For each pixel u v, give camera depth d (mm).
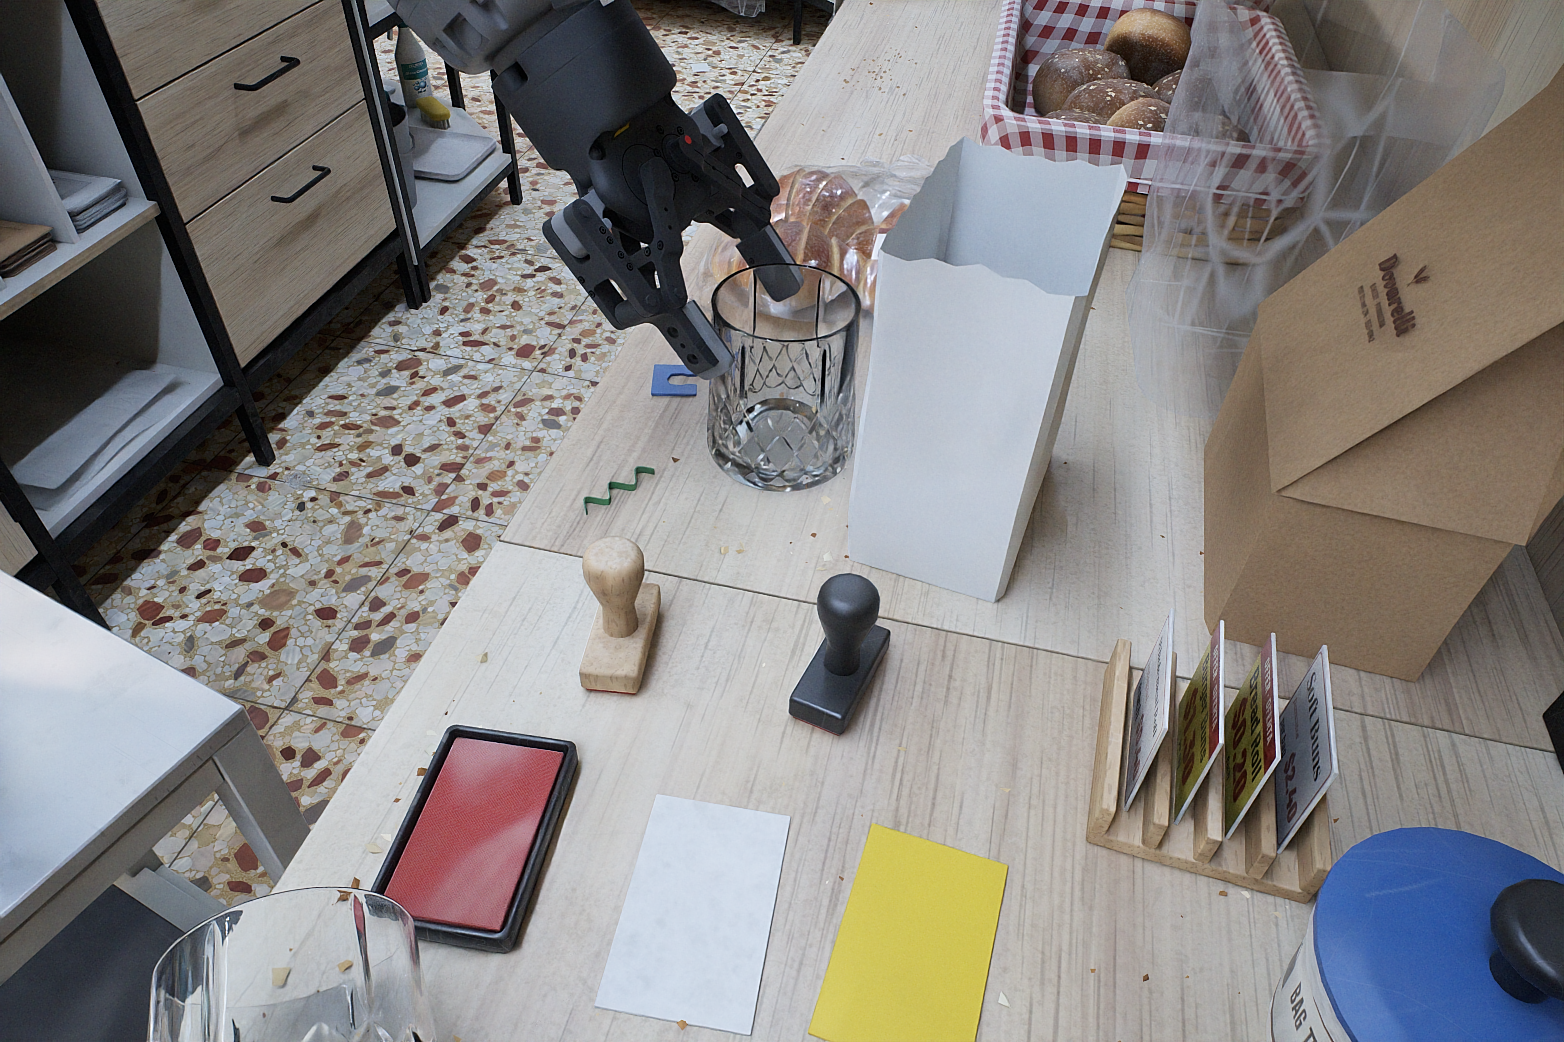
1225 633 486
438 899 371
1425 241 446
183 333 1725
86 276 1688
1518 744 452
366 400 2062
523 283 2406
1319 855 379
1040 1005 362
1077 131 703
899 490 477
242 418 1829
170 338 1740
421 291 2306
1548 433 394
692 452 574
